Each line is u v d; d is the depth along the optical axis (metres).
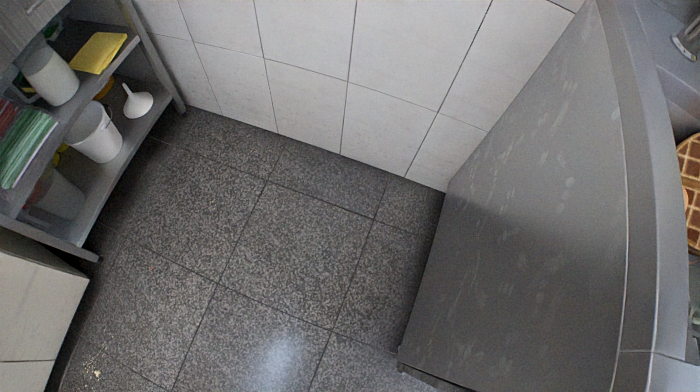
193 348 0.961
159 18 0.850
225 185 1.174
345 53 0.768
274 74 0.937
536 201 0.439
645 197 0.223
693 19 0.265
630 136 0.262
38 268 0.708
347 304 1.037
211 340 0.975
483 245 0.592
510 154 0.604
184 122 1.272
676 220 0.203
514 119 0.636
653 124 0.240
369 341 0.995
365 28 0.676
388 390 0.938
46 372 0.790
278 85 0.980
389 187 1.193
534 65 0.581
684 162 0.319
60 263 0.883
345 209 1.158
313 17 0.696
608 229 0.264
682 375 0.155
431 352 0.632
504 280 0.454
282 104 1.068
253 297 1.033
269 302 1.030
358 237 1.121
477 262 0.590
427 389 0.939
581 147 0.354
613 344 0.205
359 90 0.874
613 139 0.290
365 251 1.104
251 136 1.253
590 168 0.323
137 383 0.902
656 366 0.160
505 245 0.496
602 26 0.349
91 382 0.886
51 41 0.856
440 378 0.561
